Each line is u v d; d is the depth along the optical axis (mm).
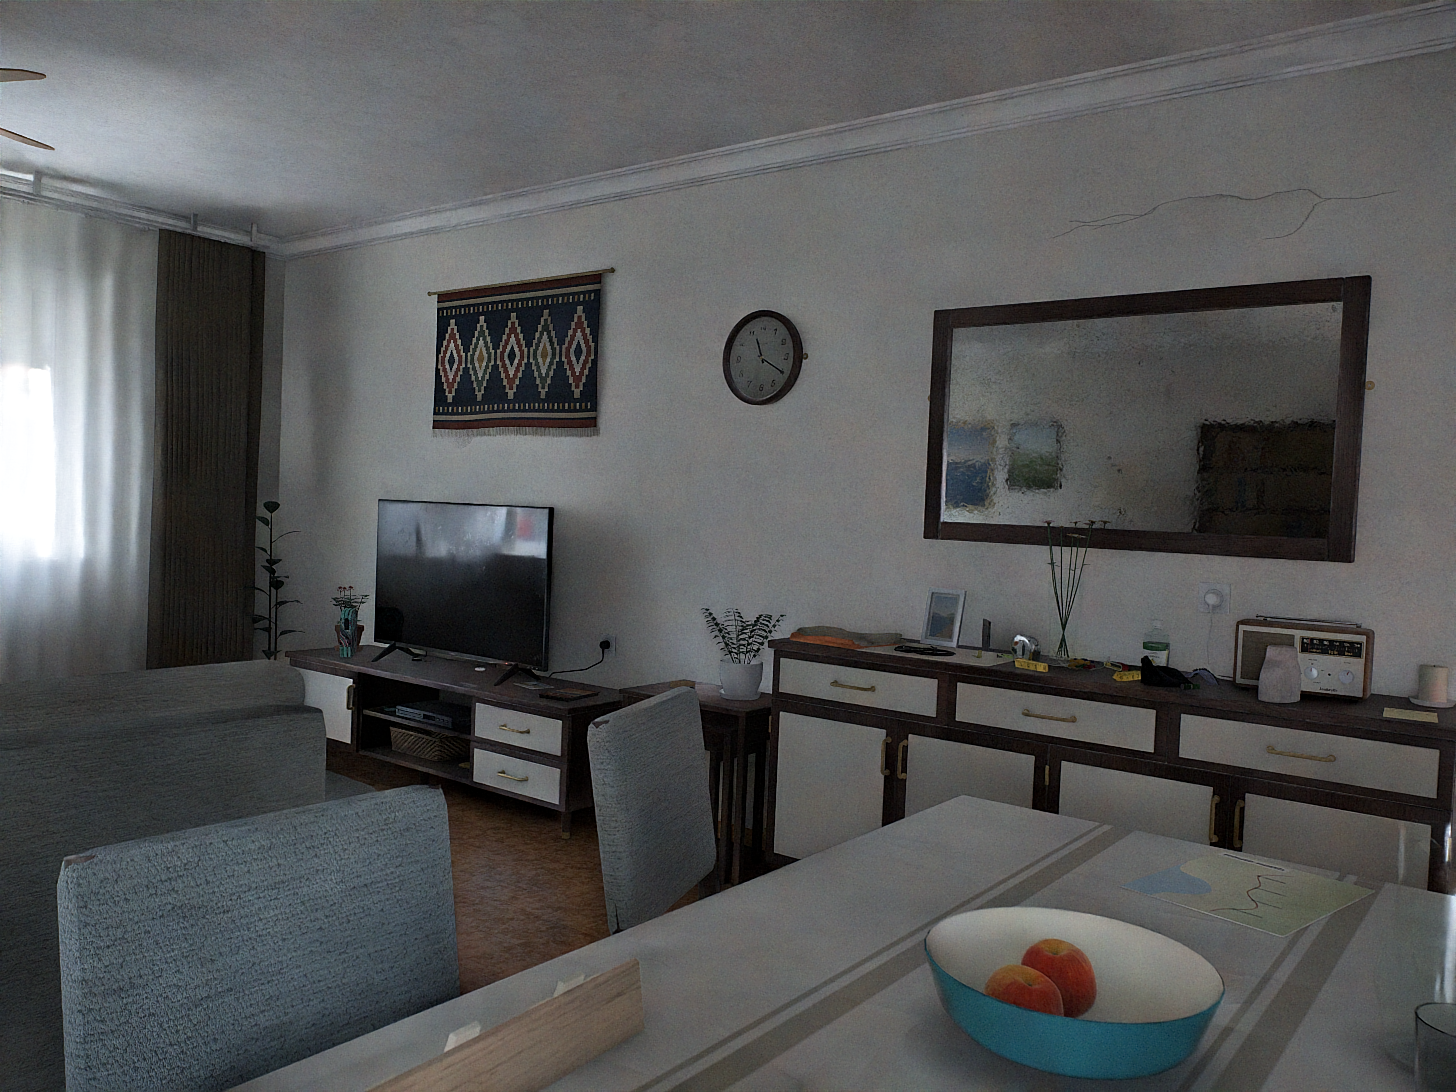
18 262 4833
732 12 2956
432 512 4795
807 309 3952
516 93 3615
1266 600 3047
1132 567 3265
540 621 4390
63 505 5010
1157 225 3220
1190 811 2734
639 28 3080
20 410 4874
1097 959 1113
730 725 3710
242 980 985
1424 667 2708
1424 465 2823
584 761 4069
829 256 3896
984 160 3544
